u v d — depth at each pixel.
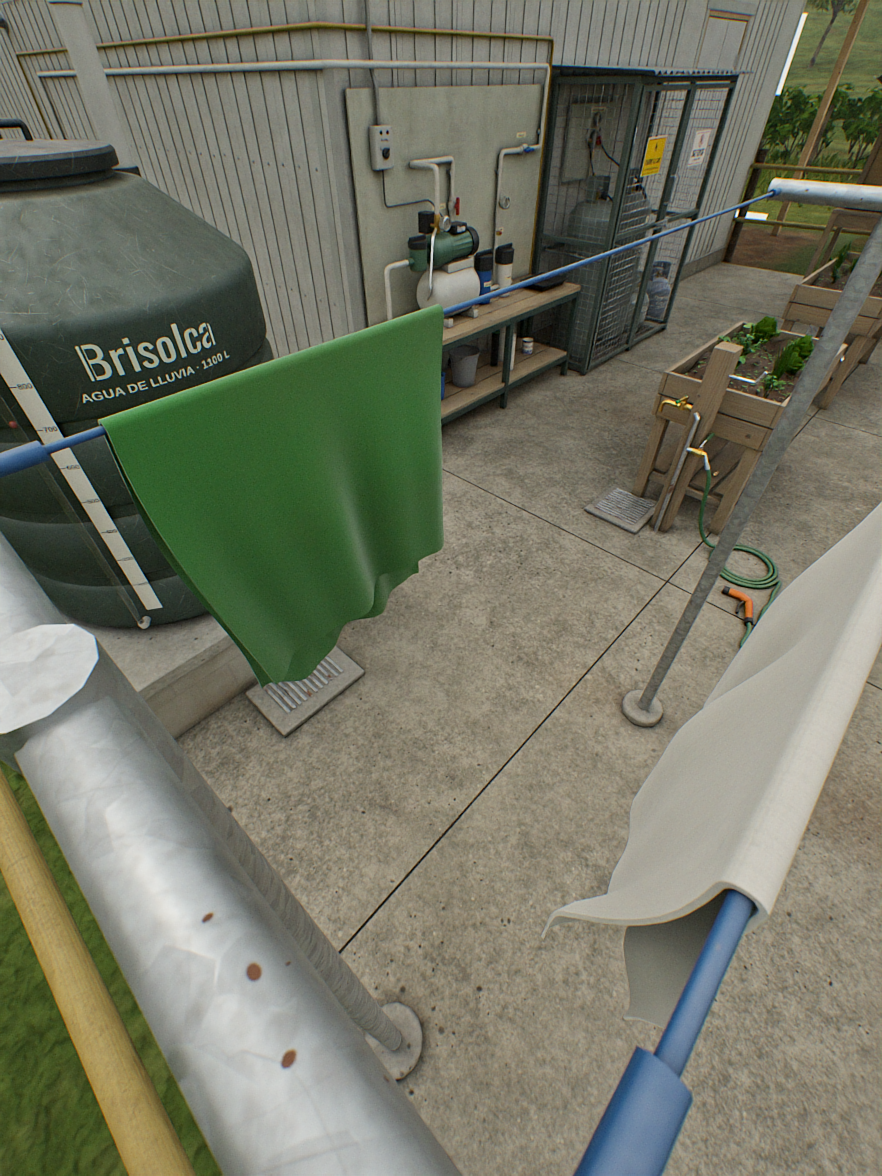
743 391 2.412
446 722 1.950
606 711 1.979
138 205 1.309
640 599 2.402
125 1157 0.465
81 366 1.209
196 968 0.108
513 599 2.408
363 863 1.601
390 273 3.057
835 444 3.396
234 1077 0.097
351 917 1.498
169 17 2.798
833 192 0.885
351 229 2.785
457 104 2.844
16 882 0.616
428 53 2.629
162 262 1.284
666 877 0.191
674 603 2.382
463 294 3.083
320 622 0.527
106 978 1.425
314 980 0.116
